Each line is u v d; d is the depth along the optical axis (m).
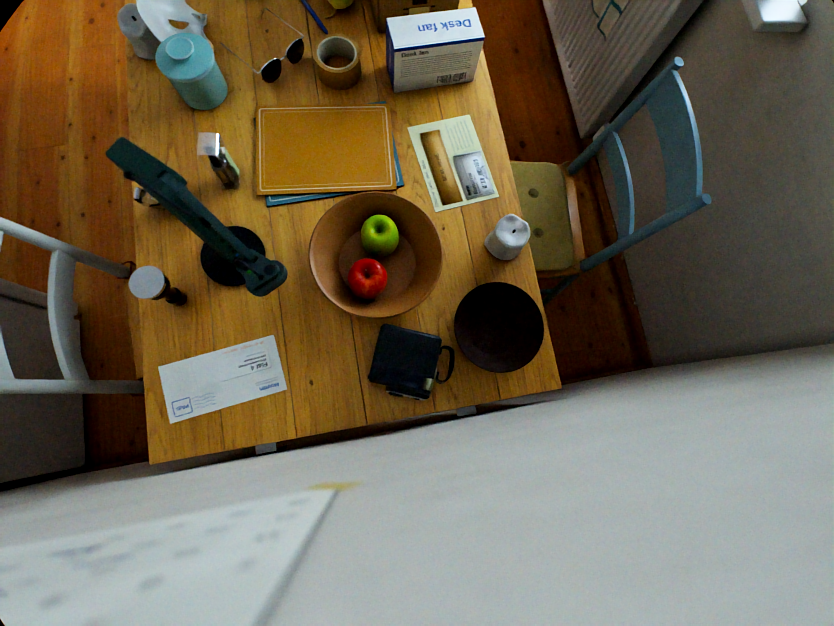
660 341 1.489
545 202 1.157
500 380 0.791
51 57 1.604
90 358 1.413
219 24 0.874
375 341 0.781
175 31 0.825
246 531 0.209
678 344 1.400
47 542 0.265
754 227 1.058
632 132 1.458
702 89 1.144
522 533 0.148
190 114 0.829
